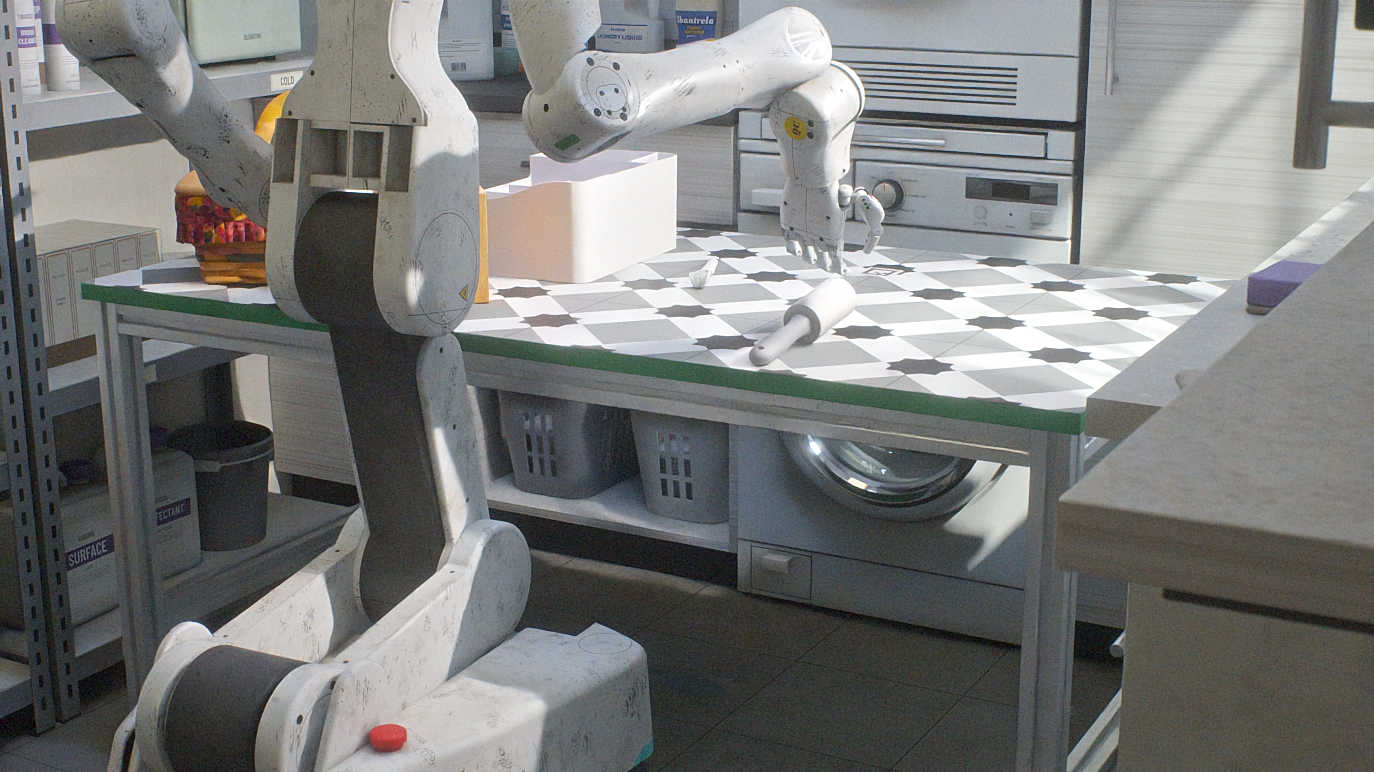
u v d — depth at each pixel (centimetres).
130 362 271.1
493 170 349.2
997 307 248.0
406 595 224.6
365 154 209.1
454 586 218.1
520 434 369.6
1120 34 285.7
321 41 207.1
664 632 328.9
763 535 338.5
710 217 328.8
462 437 222.6
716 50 196.4
